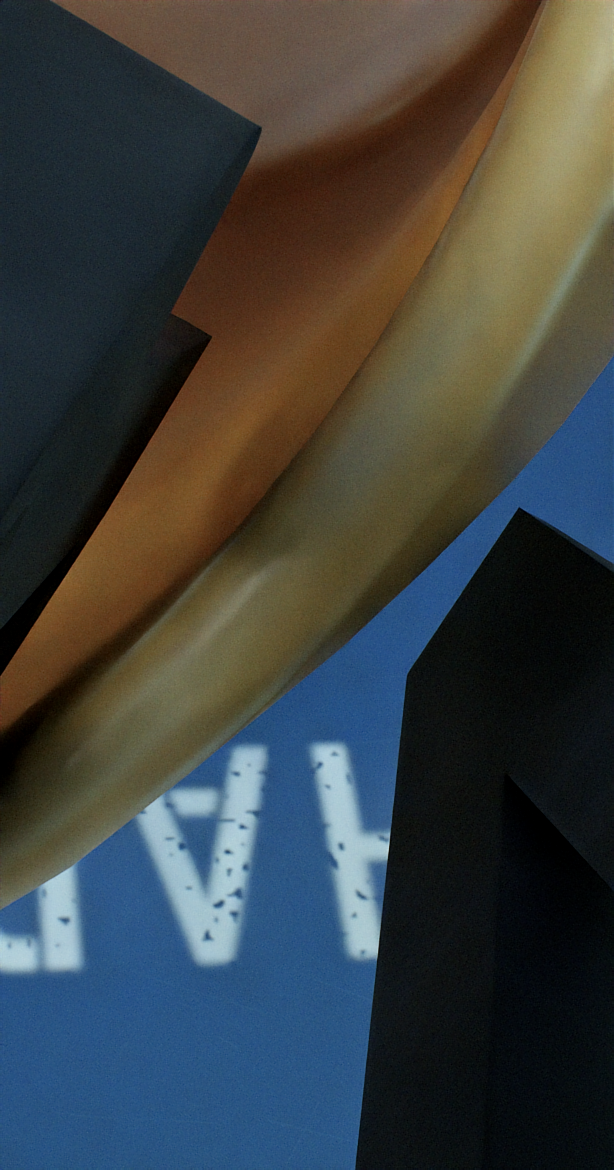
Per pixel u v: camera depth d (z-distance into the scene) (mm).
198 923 374
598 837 98
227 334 169
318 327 135
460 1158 95
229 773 398
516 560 121
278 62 213
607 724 102
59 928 371
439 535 103
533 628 114
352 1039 359
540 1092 97
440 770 116
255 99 214
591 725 104
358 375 93
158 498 132
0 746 103
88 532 113
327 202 200
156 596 121
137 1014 360
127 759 96
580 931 105
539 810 109
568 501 457
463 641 122
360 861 386
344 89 211
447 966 105
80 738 97
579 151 86
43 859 99
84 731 97
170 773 97
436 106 205
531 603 116
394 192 181
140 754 96
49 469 52
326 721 409
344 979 368
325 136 212
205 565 97
